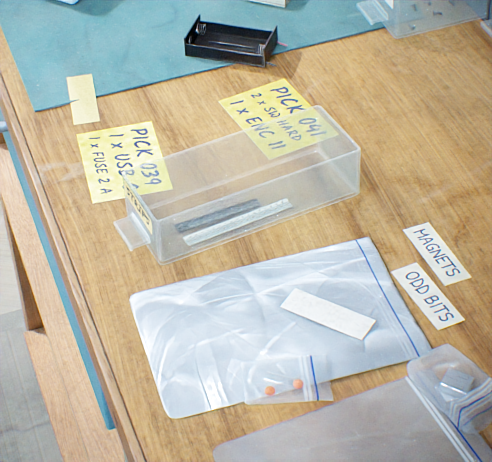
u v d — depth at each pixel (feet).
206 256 2.617
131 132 2.943
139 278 2.583
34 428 5.710
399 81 3.016
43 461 5.569
